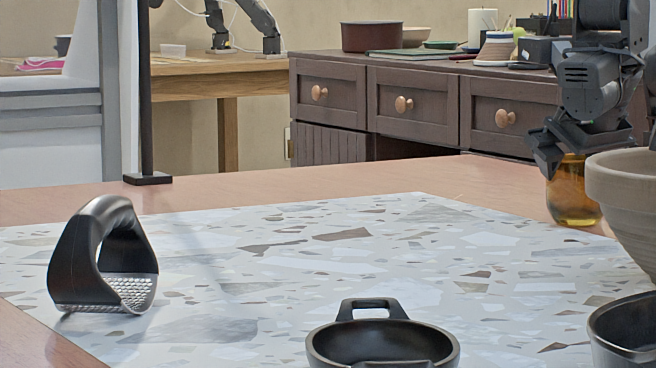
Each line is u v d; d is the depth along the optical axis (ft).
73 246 4.993
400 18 22.036
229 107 20.380
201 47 20.641
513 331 4.926
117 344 4.819
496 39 11.516
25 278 5.826
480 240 6.488
